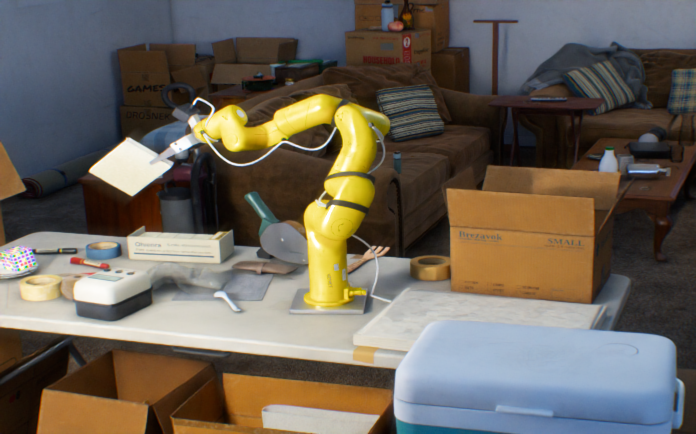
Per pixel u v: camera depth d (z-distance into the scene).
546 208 2.887
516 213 2.926
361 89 6.480
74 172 7.216
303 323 2.877
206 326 2.872
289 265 3.272
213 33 8.598
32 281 3.156
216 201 5.255
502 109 6.959
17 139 7.037
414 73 6.838
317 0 8.252
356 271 3.283
